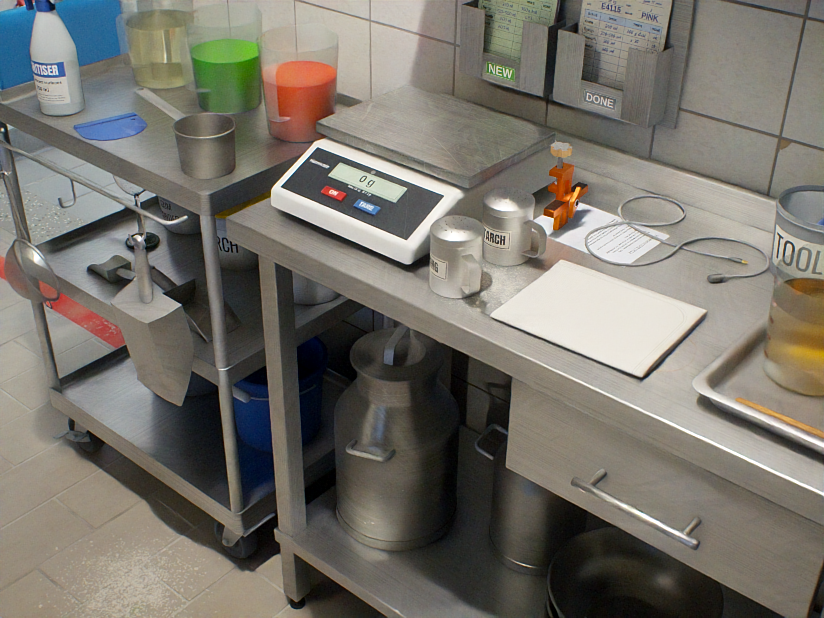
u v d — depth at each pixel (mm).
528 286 1447
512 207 1461
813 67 1476
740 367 1298
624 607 1738
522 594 1852
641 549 1772
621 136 1726
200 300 2071
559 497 1790
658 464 1258
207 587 2123
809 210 1509
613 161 1731
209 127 1824
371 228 1509
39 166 3747
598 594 1755
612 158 1730
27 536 2233
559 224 1595
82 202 3520
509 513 1840
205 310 2054
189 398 2378
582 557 1761
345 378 2406
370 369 1793
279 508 1947
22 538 2228
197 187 1751
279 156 1857
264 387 2108
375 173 1572
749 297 1445
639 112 1613
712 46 1561
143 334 1800
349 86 2089
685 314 1388
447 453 1870
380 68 2014
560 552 1718
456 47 1874
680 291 1456
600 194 1702
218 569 2162
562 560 1724
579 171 1773
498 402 2179
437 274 1424
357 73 2060
